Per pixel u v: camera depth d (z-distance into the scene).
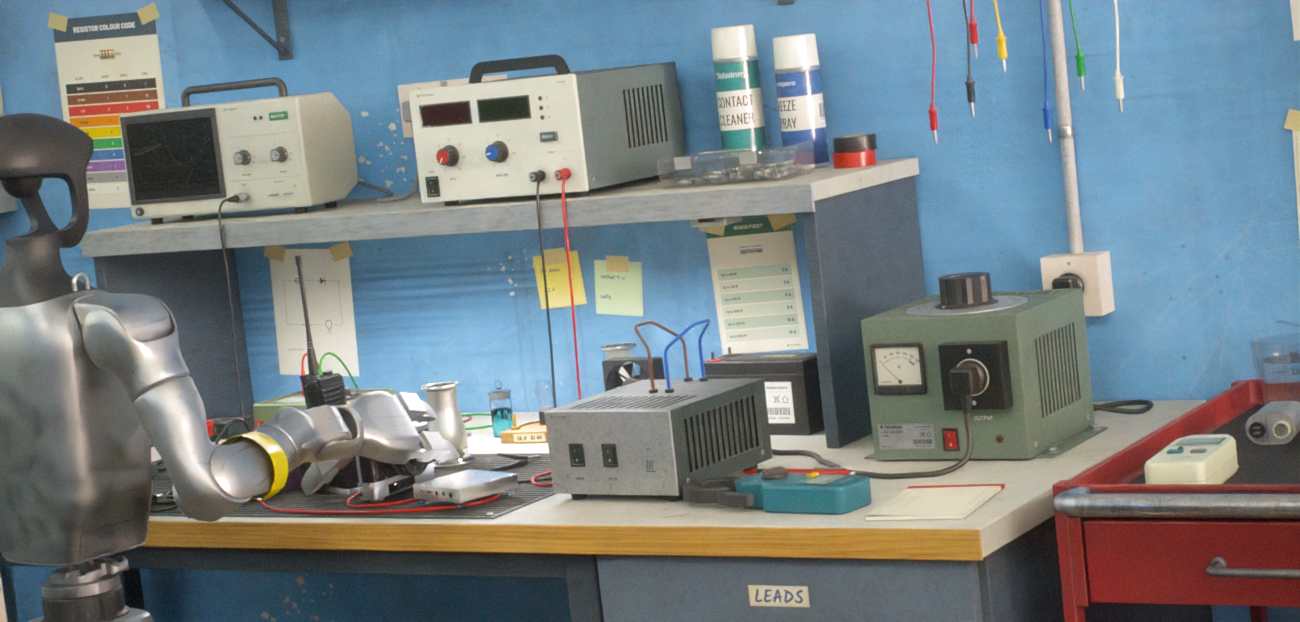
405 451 2.857
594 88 3.165
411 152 3.625
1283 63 2.967
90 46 3.901
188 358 3.713
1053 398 2.883
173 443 2.615
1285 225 2.995
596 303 3.502
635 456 2.800
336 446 2.786
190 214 3.530
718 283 3.398
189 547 3.067
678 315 3.439
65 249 3.994
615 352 3.401
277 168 3.447
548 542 2.748
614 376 3.308
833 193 3.012
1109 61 3.074
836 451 2.997
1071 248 3.115
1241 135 3.005
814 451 3.014
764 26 3.306
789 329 3.354
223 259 3.788
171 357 2.639
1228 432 2.834
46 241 2.724
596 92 3.168
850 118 3.263
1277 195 2.994
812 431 3.130
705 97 3.367
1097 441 2.877
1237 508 2.327
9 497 2.740
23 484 2.718
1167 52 3.036
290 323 3.783
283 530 2.936
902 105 3.223
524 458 3.117
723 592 2.663
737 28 3.231
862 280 3.083
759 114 3.252
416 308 3.662
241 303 3.828
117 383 2.704
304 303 3.295
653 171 3.280
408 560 2.899
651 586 2.707
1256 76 2.985
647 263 3.452
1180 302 3.075
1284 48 2.963
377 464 2.973
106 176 3.925
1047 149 3.132
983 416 2.822
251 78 3.752
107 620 2.756
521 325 3.573
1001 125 3.158
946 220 3.216
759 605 2.642
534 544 2.757
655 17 3.387
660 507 2.773
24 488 2.719
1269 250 3.009
